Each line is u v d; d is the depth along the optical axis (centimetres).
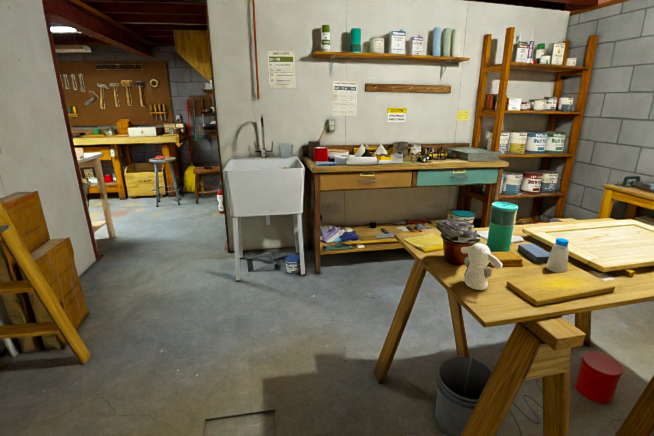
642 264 110.2
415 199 330.5
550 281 101.9
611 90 272.1
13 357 174.9
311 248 315.6
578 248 121.2
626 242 128.4
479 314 89.0
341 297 237.7
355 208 320.7
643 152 251.1
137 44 427.6
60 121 245.6
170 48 480.2
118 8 314.4
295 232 299.1
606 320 209.9
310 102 283.4
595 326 204.2
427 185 265.9
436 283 256.6
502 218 120.6
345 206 318.1
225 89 267.4
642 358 176.5
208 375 167.2
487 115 297.7
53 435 133.0
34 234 182.6
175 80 494.1
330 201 313.6
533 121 330.6
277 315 216.7
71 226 253.7
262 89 272.9
